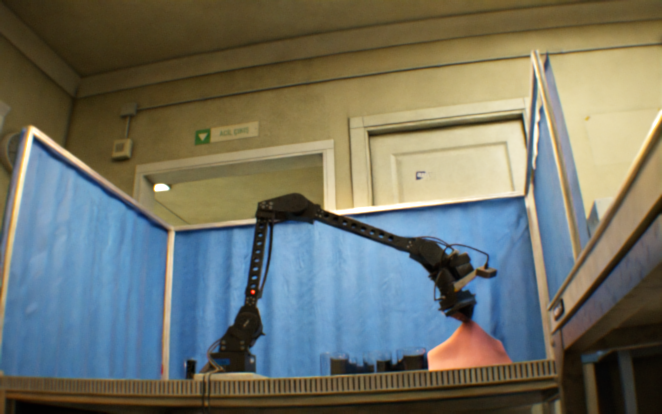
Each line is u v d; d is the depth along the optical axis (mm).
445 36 3447
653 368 2523
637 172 545
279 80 3571
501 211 2801
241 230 3026
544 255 2536
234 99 3583
